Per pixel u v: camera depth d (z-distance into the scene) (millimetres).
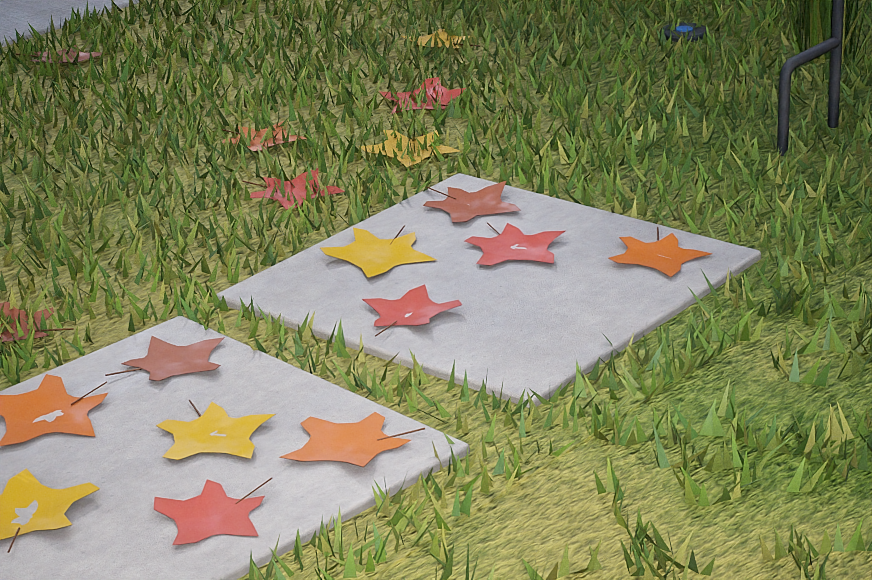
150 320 1956
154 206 2221
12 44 2778
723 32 2702
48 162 2358
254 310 1954
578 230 2092
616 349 1849
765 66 2569
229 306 1976
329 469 1662
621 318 1898
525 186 2232
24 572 1537
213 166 2290
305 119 2457
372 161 2319
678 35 2656
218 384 1808
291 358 1869
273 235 2071
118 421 1752
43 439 1728
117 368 1845
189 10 2865
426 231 2105
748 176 2185
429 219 2134
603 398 1774
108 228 2138
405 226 2119
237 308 1969
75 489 1636
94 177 2308
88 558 1552
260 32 2783
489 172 2269
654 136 2348
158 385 1811
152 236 2134
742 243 2067
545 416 1748
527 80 2477
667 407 1710
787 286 1969
